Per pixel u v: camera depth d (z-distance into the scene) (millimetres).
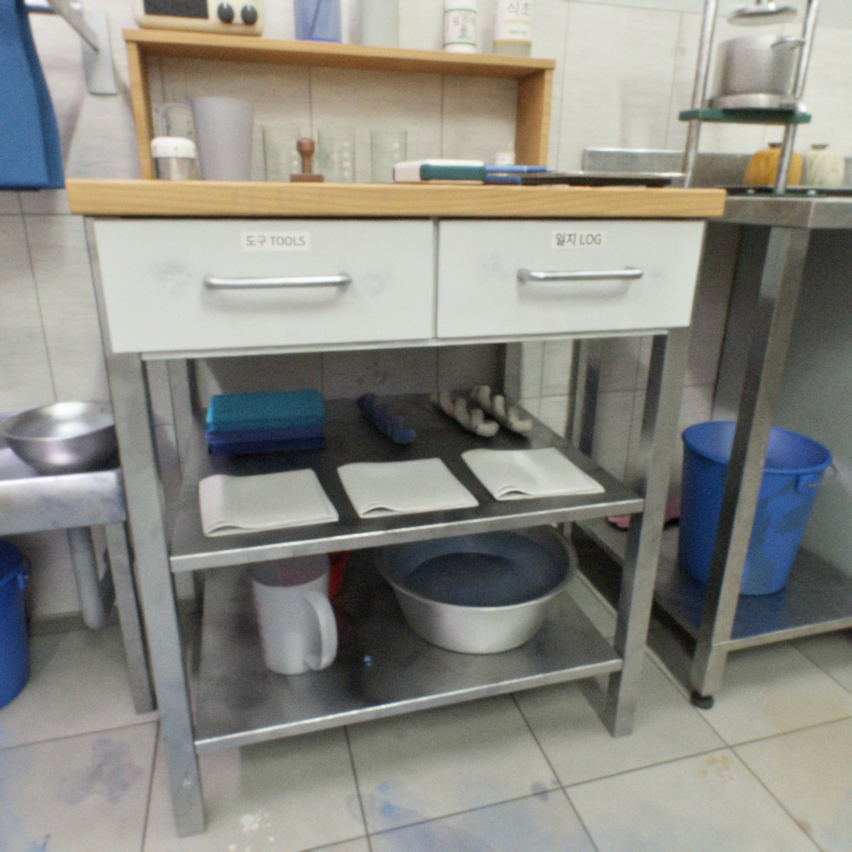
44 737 1080
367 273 726
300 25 1121
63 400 1250
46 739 1076
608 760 1051
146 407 715
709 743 1087
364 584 1227
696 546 1271
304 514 878
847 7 1463
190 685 1197
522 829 936
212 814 952
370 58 1098
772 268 919
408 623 1103
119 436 717
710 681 1138
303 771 1024
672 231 812
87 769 1022
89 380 1251
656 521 964
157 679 825
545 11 1259
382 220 713
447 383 1454
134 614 1066
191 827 914
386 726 1112
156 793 984
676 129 1408
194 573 1380
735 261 1554
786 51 1064
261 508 895
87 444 1091
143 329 682
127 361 694
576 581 1533
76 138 1120
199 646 1298
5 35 868
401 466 1033
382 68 1187
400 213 705
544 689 1199
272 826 935
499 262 764
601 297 814
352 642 1070
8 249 1145
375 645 1064
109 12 1077
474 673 1005
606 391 1574
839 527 1328
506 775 1022
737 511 1026
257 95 1173
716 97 1099
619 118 1366
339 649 1053
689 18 1339
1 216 1127
